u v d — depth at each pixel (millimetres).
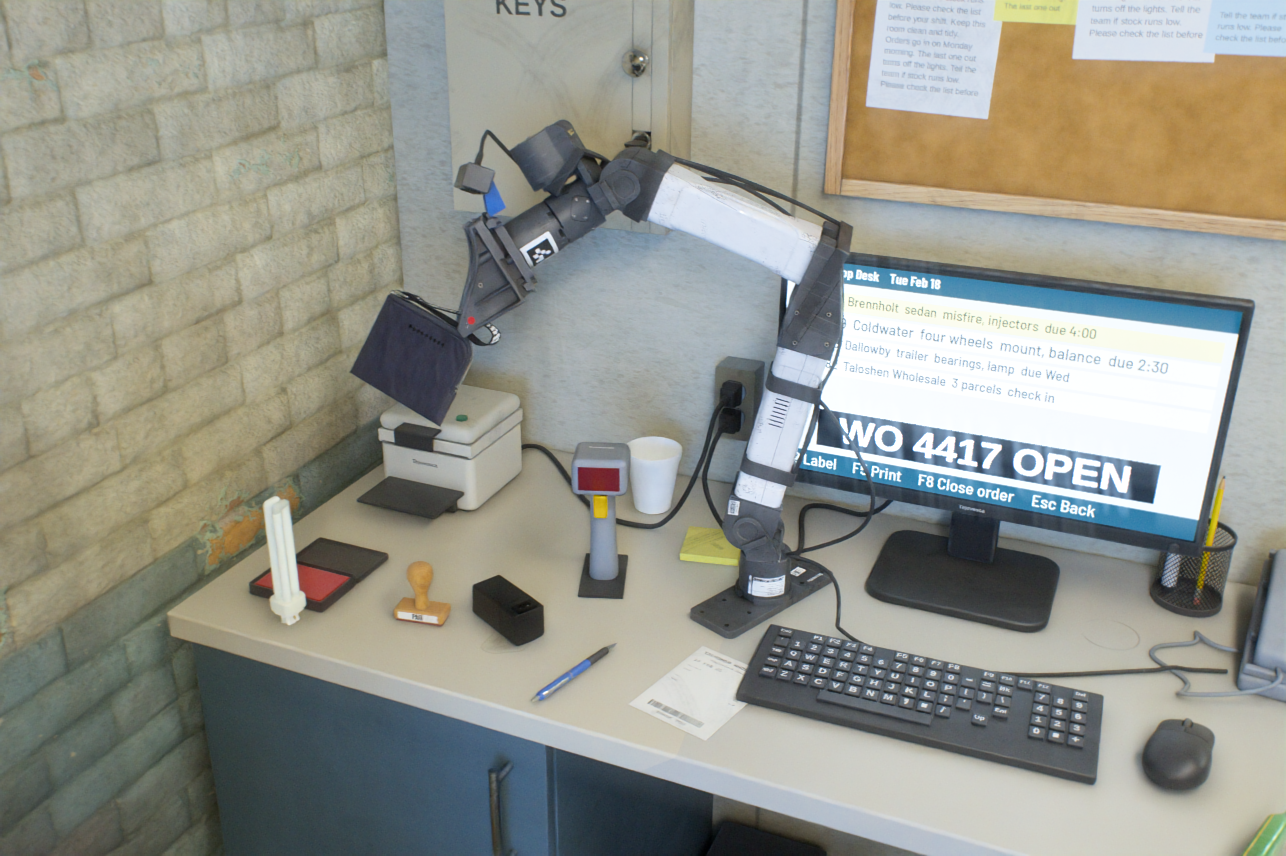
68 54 1298
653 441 1761
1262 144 1380
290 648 1435
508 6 1598
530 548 1648
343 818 1558
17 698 1372
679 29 1557
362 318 1857
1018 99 1464
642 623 1485
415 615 1475
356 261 1822
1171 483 1412
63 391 1362
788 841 1933
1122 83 1413
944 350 1461
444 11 1637
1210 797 1210
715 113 1635
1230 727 1310
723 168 1659
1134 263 1495
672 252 1735
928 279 1437
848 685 1343
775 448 1429
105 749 1511
